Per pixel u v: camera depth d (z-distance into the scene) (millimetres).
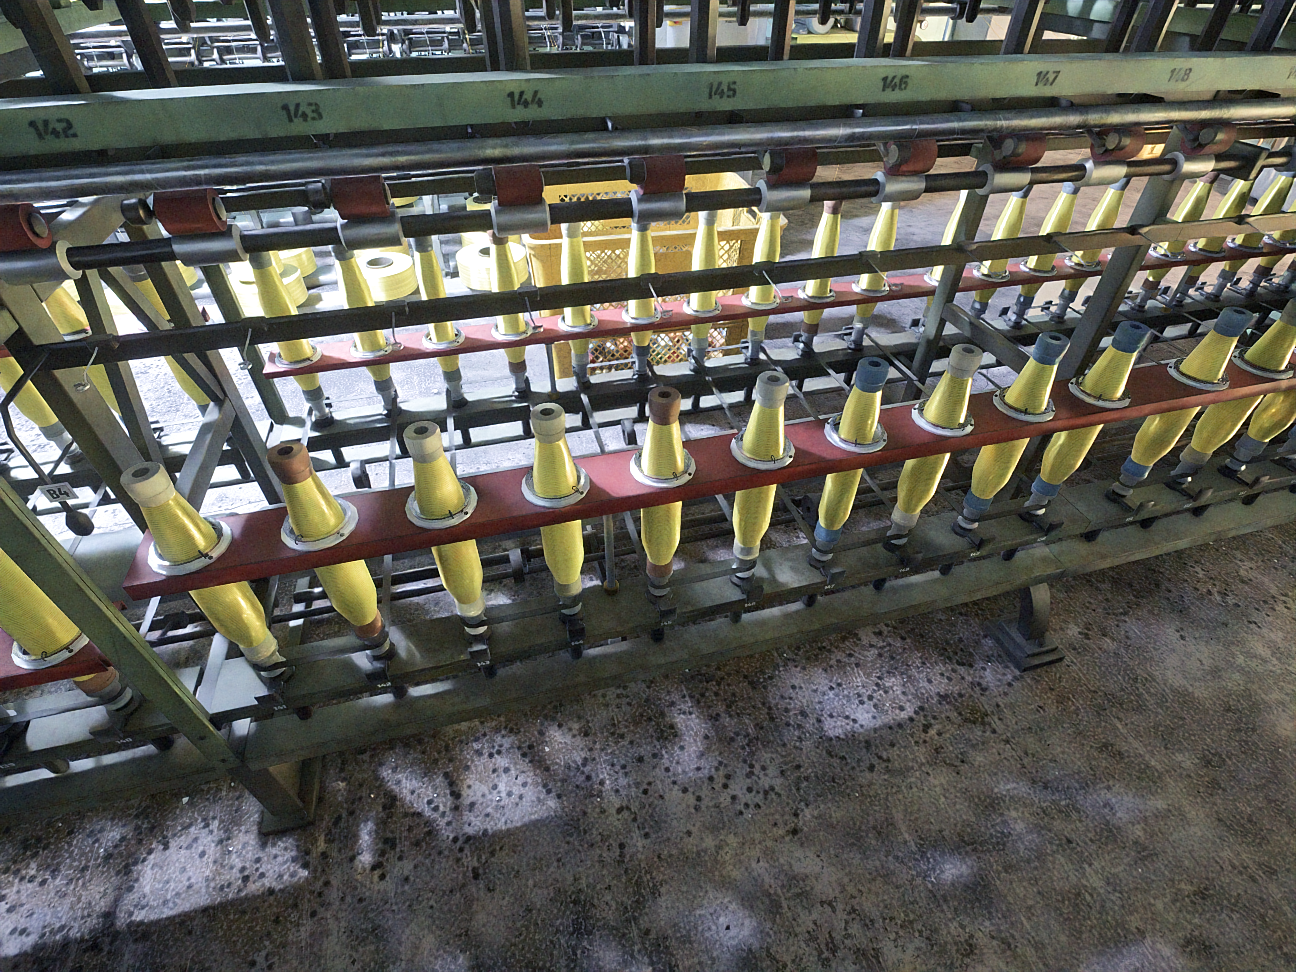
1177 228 1085
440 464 869
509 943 1144
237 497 2039
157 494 784
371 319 826
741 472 993
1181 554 1868
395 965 1117
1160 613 1705
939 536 1336
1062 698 1515
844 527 1949
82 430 858
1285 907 1181
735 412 2407
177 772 1093
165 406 2426
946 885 1216
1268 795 1339
